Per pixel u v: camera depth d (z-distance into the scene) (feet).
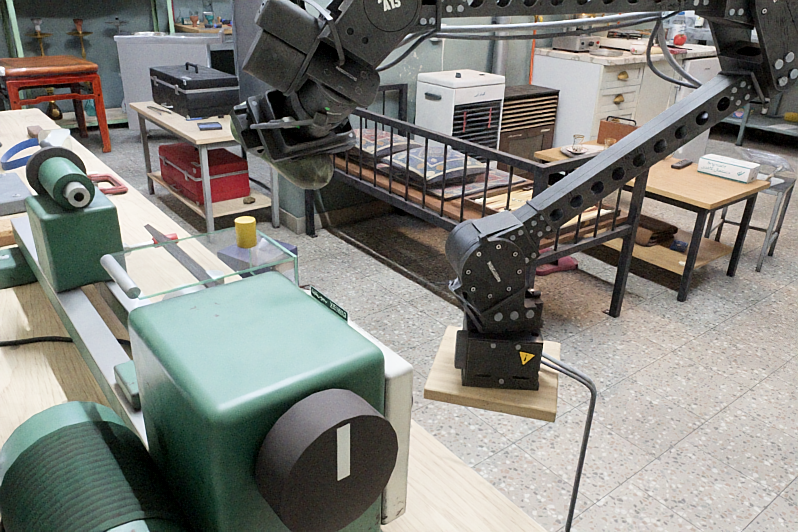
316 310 1.443
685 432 6.649
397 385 1.386
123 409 2.003
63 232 2.556
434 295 9.265
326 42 1.837
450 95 10.755
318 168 2.287
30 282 3.234
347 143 2.307
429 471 2.115
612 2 2.032
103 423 1.487
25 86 15.438
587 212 8.270
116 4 17.815
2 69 4.032
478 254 2.213
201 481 1.227
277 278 1.584
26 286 3.207
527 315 2.359
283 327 1.371
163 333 1.334
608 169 2.283
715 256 9.737
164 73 11.469
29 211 2.663
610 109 12.650
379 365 1.305
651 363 7.816
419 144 10.438
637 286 9.748
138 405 1.961
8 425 2.255
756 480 6.043
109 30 17.935
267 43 1.825
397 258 10.406
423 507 1.973
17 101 13.897
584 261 10.535
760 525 5.545
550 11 2.001
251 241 1.677
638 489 5.888
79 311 2.510
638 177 8.019
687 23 20.496
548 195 2.342
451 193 8.774
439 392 2.434
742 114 18.551
